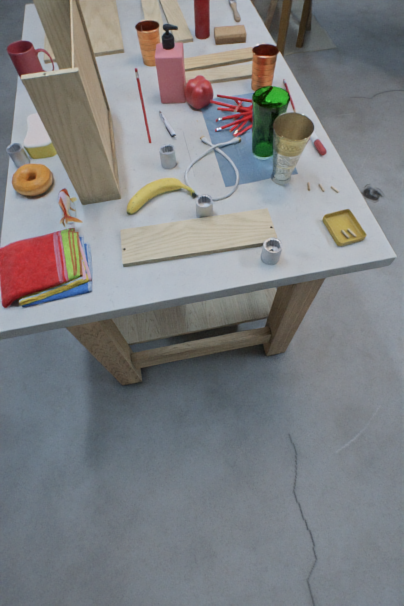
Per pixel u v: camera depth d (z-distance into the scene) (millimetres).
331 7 2908
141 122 984
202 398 1404
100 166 754
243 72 1065
